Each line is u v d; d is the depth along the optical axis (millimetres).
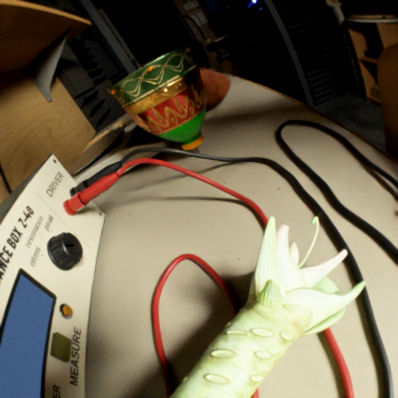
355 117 1510
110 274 187
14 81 437
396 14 880
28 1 517
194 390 66
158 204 228
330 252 111
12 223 123
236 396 63
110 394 104
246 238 148
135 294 157
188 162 261
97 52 1154
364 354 66
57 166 203
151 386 101
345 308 87
